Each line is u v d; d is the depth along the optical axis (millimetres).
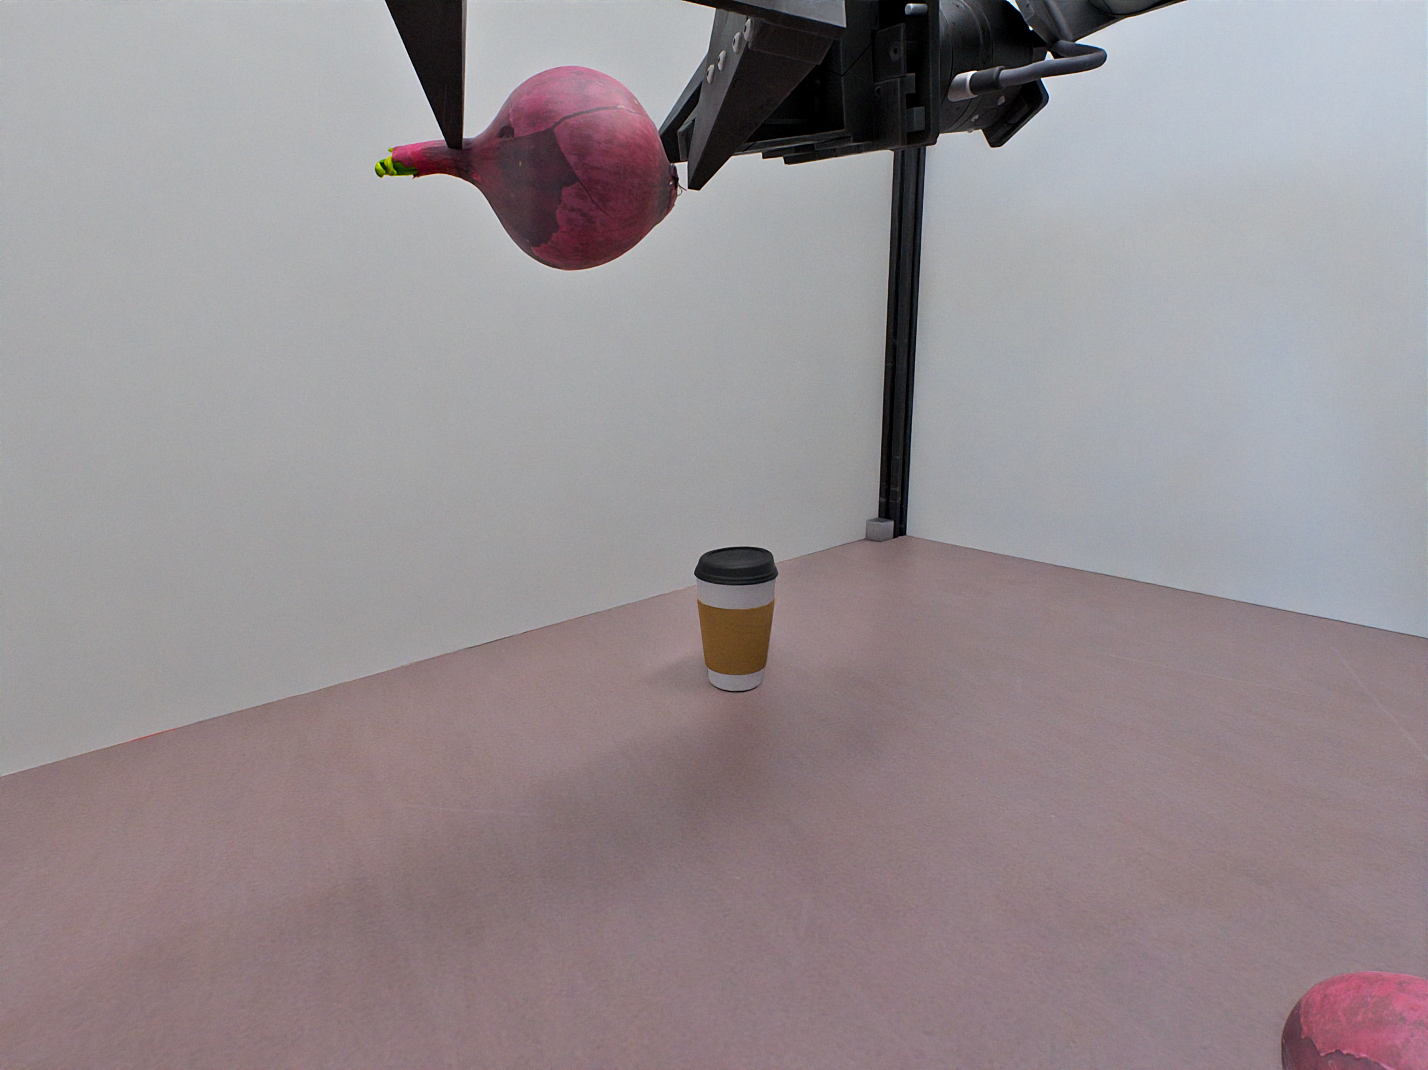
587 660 710
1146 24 829
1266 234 784
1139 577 925
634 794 500
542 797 497
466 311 685
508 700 632
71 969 363
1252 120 778
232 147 553
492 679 671
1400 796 492
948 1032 327
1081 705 616
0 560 507
